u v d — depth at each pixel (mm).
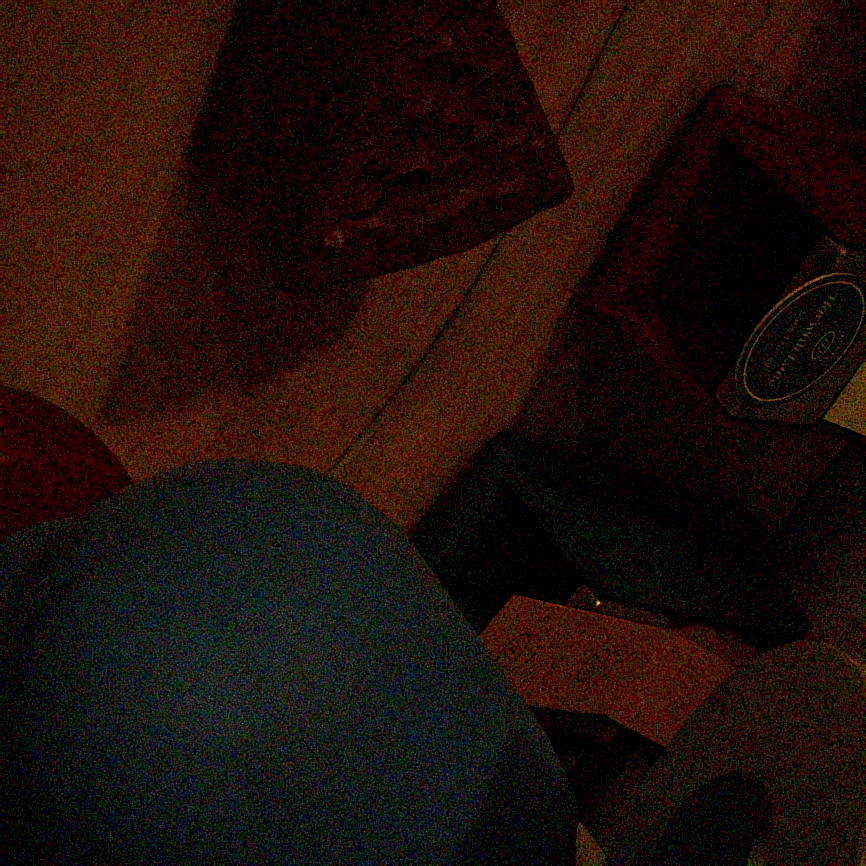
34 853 66
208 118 467
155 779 62
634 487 671
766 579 705
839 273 525
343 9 417
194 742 63
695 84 567
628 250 583
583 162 563
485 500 623
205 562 66
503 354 606
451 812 68
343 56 418
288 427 573
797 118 577
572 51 529
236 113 456
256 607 65
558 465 634
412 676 67
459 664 70
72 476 450
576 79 538
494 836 70
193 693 63
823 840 53
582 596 585
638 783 850
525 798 72
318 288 441
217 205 496
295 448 581
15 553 111
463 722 69
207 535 67
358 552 68
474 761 69
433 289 566
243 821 63
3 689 67
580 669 598
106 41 443
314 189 429
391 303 560
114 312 502
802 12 571
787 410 562
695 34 552
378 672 66
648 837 64
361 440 592
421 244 450
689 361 572
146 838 63
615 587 586
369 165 420
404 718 66
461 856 68
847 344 552
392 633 67
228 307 524
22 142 449
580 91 542
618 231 595
